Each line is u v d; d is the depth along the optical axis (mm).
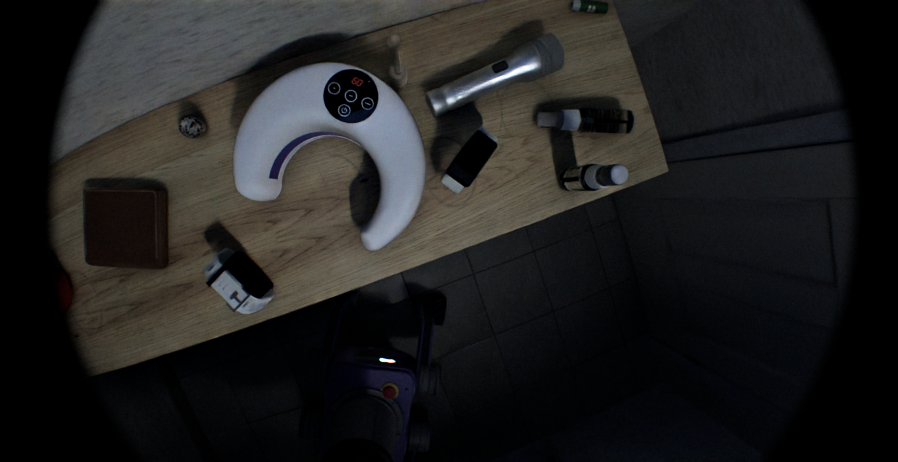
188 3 246
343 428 753
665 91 928
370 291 1282
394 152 333
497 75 396
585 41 443
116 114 351
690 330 1160
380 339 1289
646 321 1419
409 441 962
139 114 377
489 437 1347
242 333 1228
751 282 836
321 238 408
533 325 1359
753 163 735
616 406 1402
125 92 320
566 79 441
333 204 409
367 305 1282
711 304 1016
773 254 752
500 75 396
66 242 367
